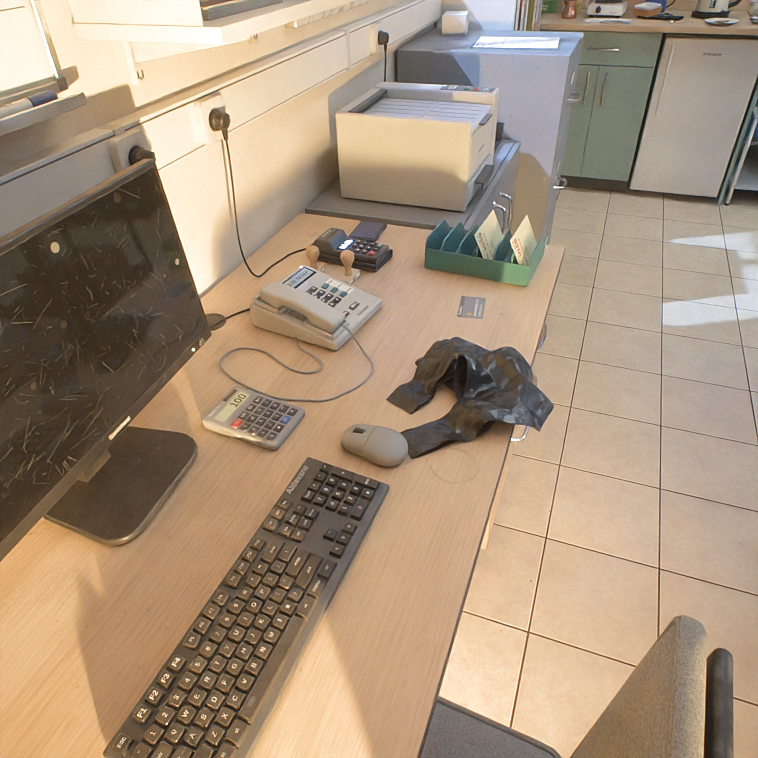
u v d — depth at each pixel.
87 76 0.956
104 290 0.775
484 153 1.734
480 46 2.109
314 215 1.675
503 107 2.129
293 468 0.921
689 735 0.480
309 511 0.824
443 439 0.939
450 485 0.885
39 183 0.868
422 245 1.509
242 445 0.963
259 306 1.192
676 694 0.506
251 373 1.113
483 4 2.400
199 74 1.204
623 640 1.463
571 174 3.657
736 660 1.418
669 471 1.888
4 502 0.666
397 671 0.672
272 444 0.946
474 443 0.952
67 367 0.730
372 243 1.440
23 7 0.823
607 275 2.877
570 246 3.128
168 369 0.915
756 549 1.655
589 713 1.335
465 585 0.755
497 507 1.717
